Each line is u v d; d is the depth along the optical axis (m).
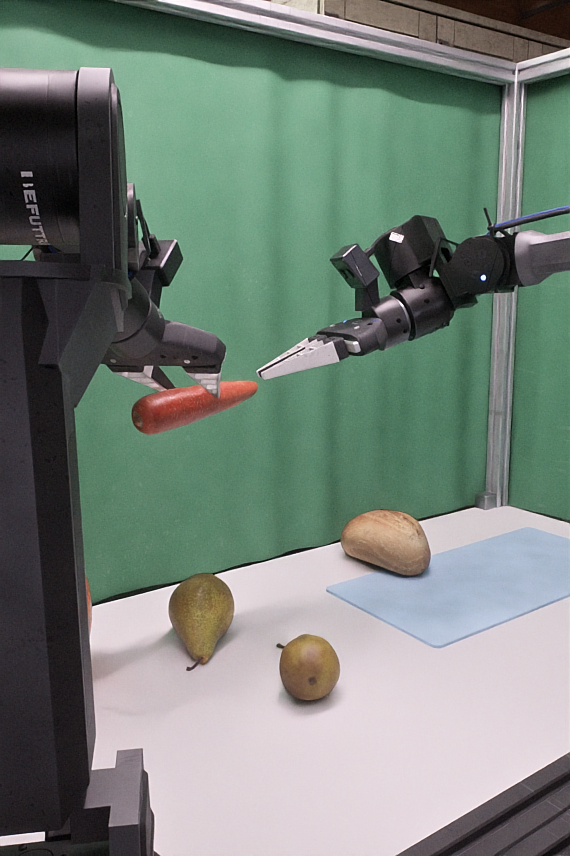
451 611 0.937
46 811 0.249
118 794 0.270
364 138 1.123
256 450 1.093
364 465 1.218
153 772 0.638
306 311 1.112
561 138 1.224
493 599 0.972
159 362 0.687
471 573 1.059
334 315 1.141
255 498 1.105
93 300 0.231
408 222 0.805
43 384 0.225
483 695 0.753
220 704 0.741
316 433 1.151
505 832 0.509
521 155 1.276
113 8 0.887
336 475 1.192
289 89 1.043
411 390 1.264
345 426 1.189
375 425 1.215
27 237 0.263
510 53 1.874
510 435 1.369
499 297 1.324
